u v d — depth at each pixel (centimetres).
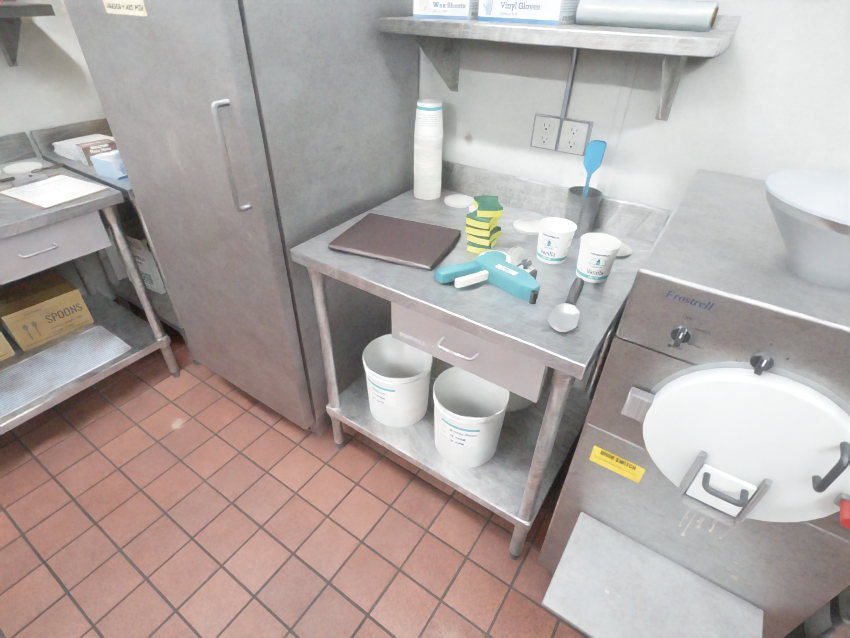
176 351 229.5
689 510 86.2
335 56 124.0
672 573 102.8
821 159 109.2
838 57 99.6
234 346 174.4
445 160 166.3
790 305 68.5
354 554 148.9
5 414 162.9
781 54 104.4
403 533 155.0
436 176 157.5
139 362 222.4
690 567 103.1
